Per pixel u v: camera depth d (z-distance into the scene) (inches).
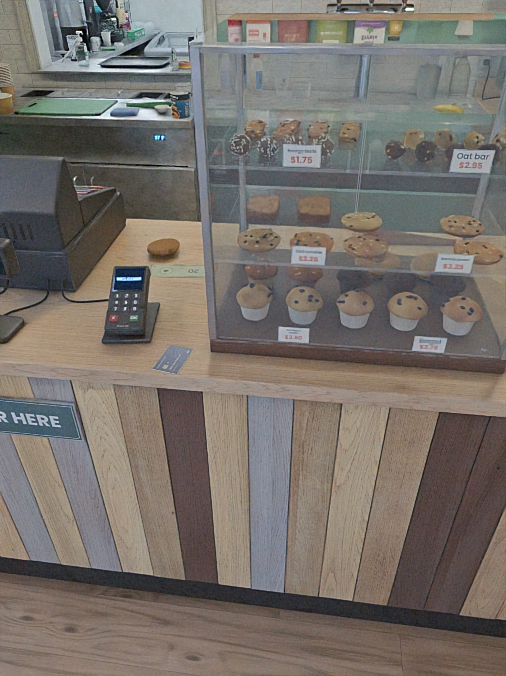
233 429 45.91
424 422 42.49
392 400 39.85
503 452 43.26
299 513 51.43
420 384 40.22
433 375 41.04
